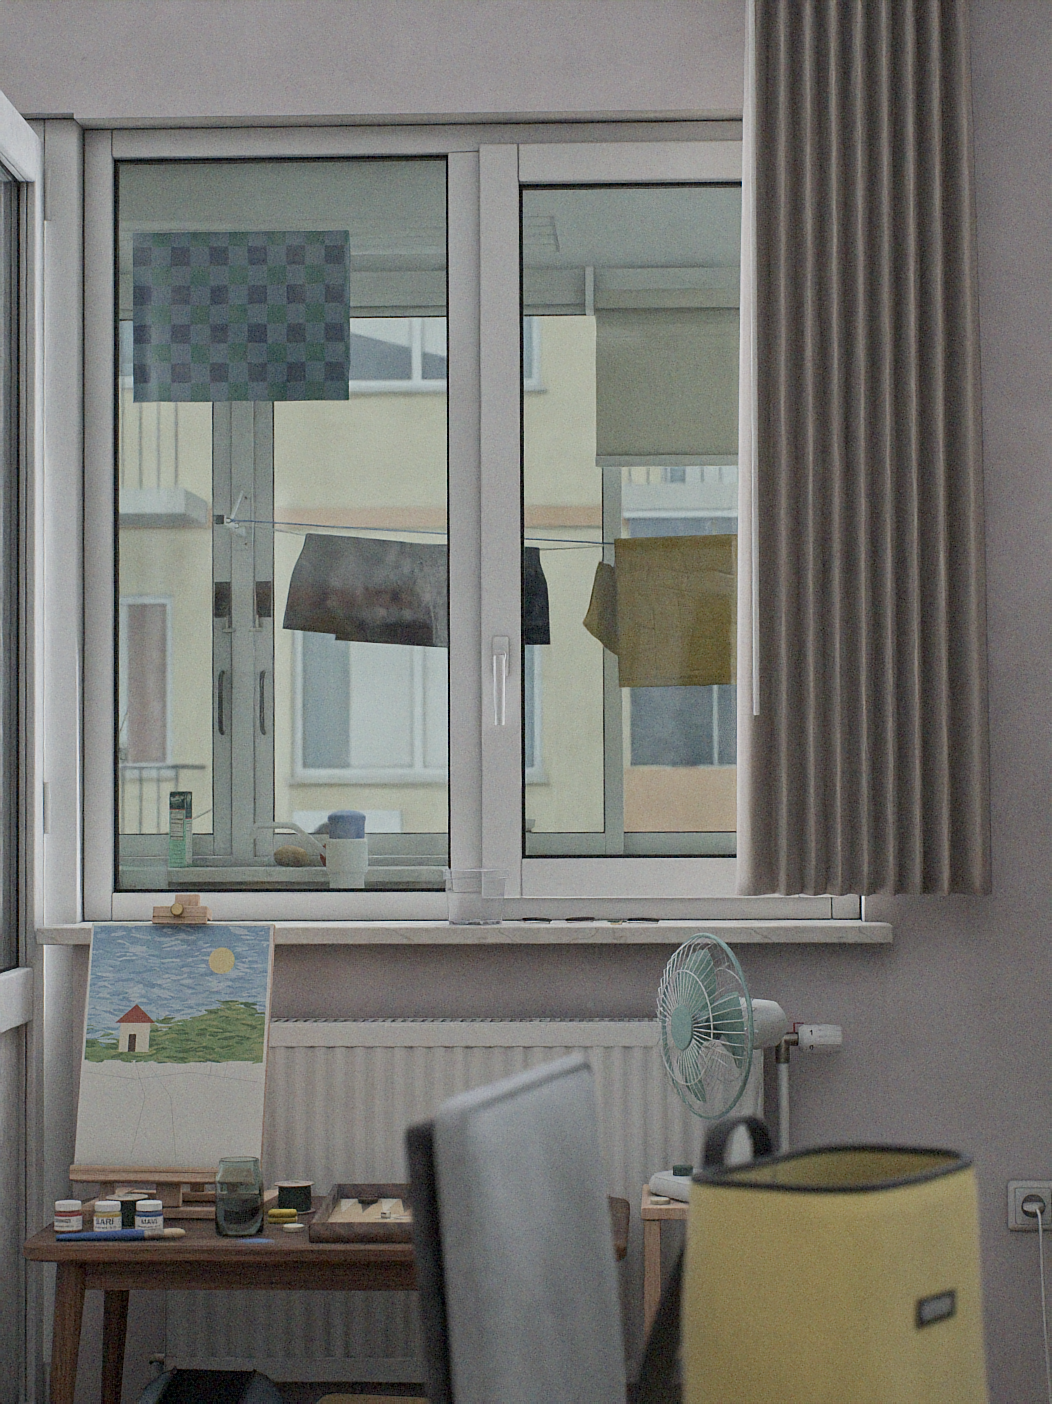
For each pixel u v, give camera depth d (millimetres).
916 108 5080
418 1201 2293
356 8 5215
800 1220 2281
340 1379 5016
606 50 5193
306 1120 5035
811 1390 2263
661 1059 5010
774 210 5061
